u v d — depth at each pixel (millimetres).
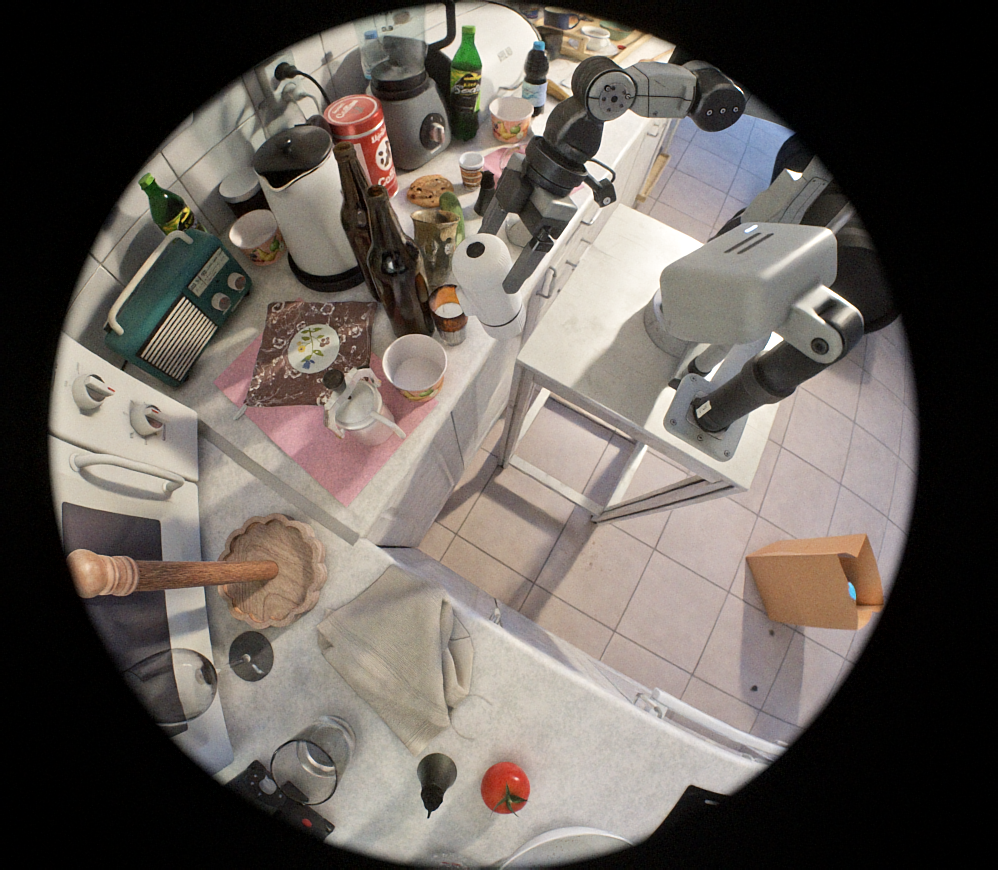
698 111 258
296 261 618
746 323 177
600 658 1286
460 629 499
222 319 619
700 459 602
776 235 189
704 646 1291
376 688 462
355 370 454
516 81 810
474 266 370
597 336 667
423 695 453
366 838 415
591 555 1389
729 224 465
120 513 391
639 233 739
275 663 485
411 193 711
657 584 1357
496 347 798
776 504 1440
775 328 180
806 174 340
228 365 618
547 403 1564
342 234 574
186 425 540
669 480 1470
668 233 741
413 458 576
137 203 517
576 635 1308
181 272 516
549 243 340
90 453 352
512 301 429
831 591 1010
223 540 533
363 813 427
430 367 607
